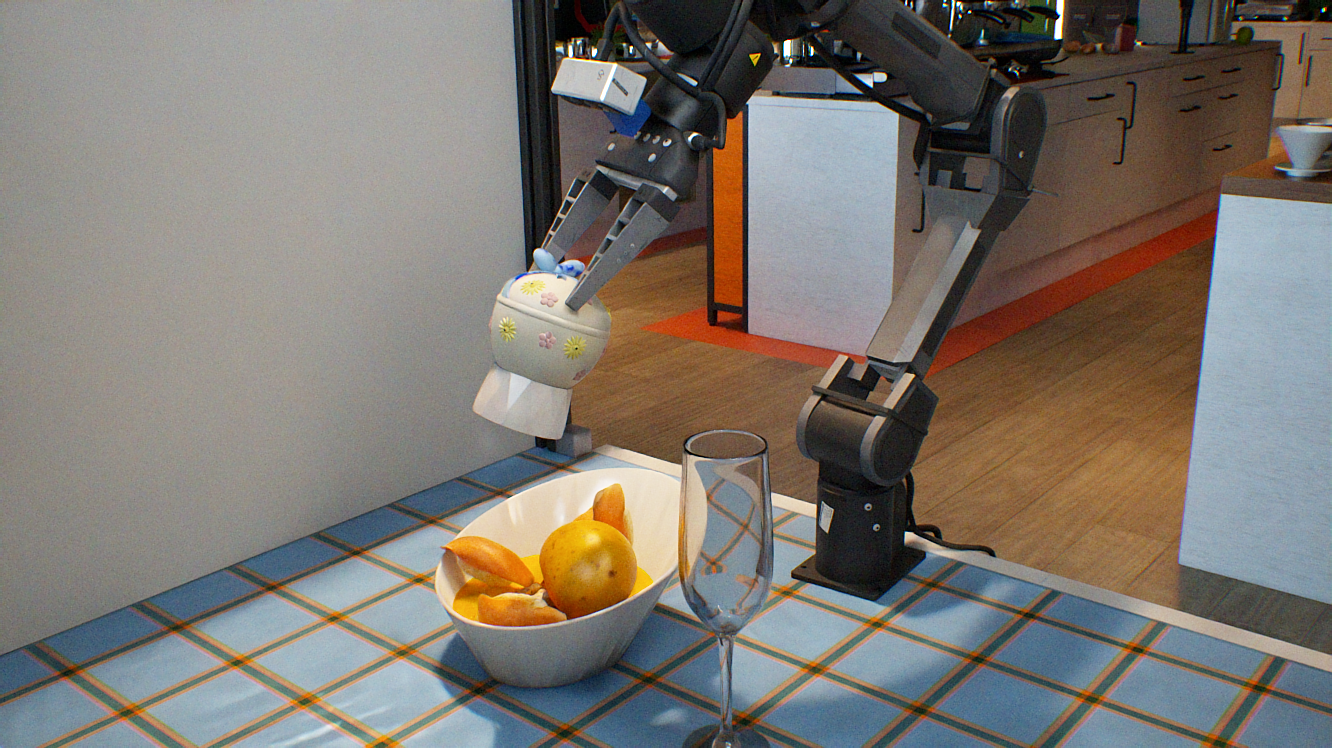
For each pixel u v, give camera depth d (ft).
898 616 3.285
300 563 3.640
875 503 3.361
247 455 3.608
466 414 4.233
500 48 4.057
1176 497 10.807
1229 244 8.793
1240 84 23.141
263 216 3.508
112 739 2.804
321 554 3.695
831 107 14.372
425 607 3.373
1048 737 2.756
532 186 4.225
